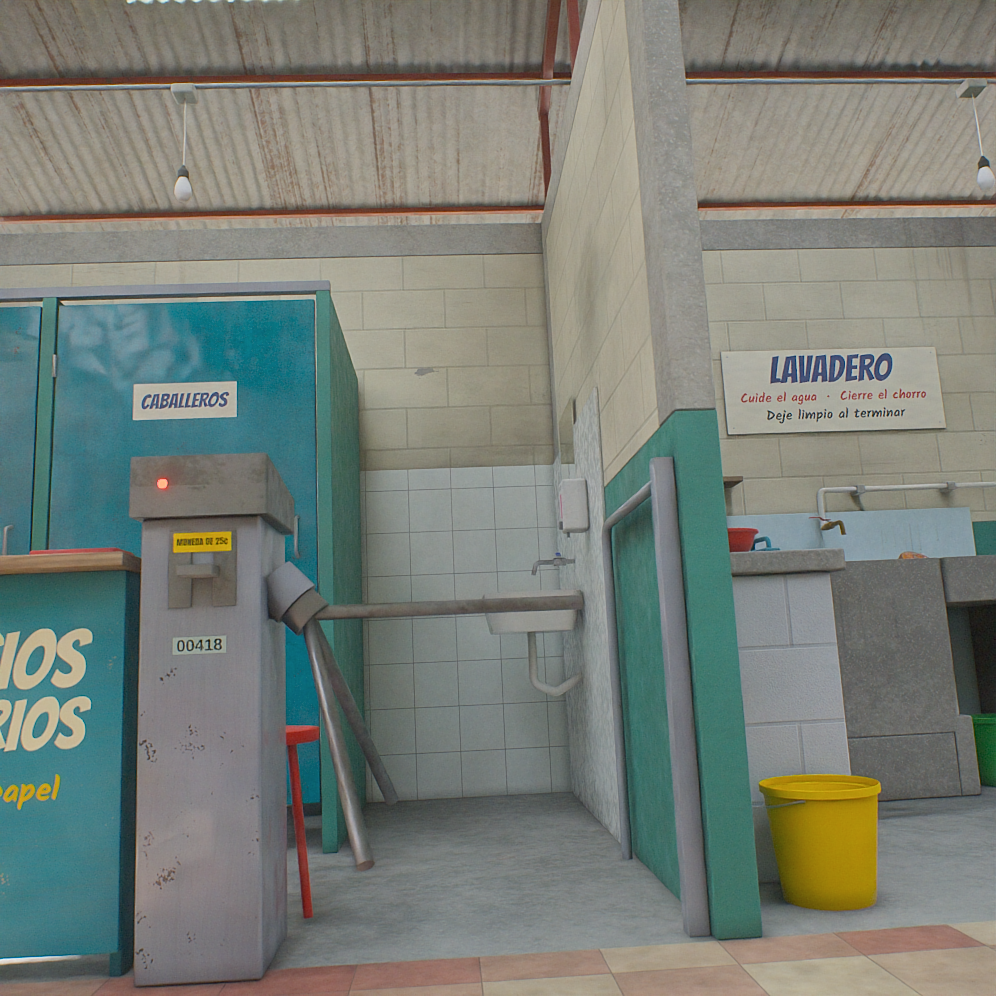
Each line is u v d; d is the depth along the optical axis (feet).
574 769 12.795
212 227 17.763
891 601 11.591
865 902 6.738
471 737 13.283
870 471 14.352
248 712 6.050
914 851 8.454
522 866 8.637
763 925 6.450
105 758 6.138
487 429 14.153
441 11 13.841
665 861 7.605
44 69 14.307
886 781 11.188
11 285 14.172
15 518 10.091
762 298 14.776
